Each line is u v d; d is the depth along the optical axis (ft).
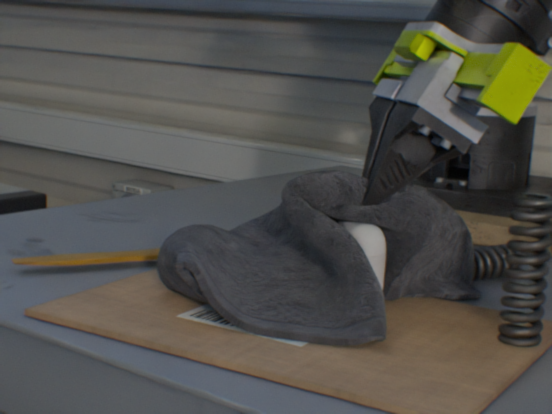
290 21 4.055
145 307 1.732
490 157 2.602
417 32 1.772
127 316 1.675
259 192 2.997
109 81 4.741
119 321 1.646
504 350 1.610
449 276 1.935
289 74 4.110
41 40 5.004
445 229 1.838
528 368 1.568
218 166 4.206
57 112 4.802
